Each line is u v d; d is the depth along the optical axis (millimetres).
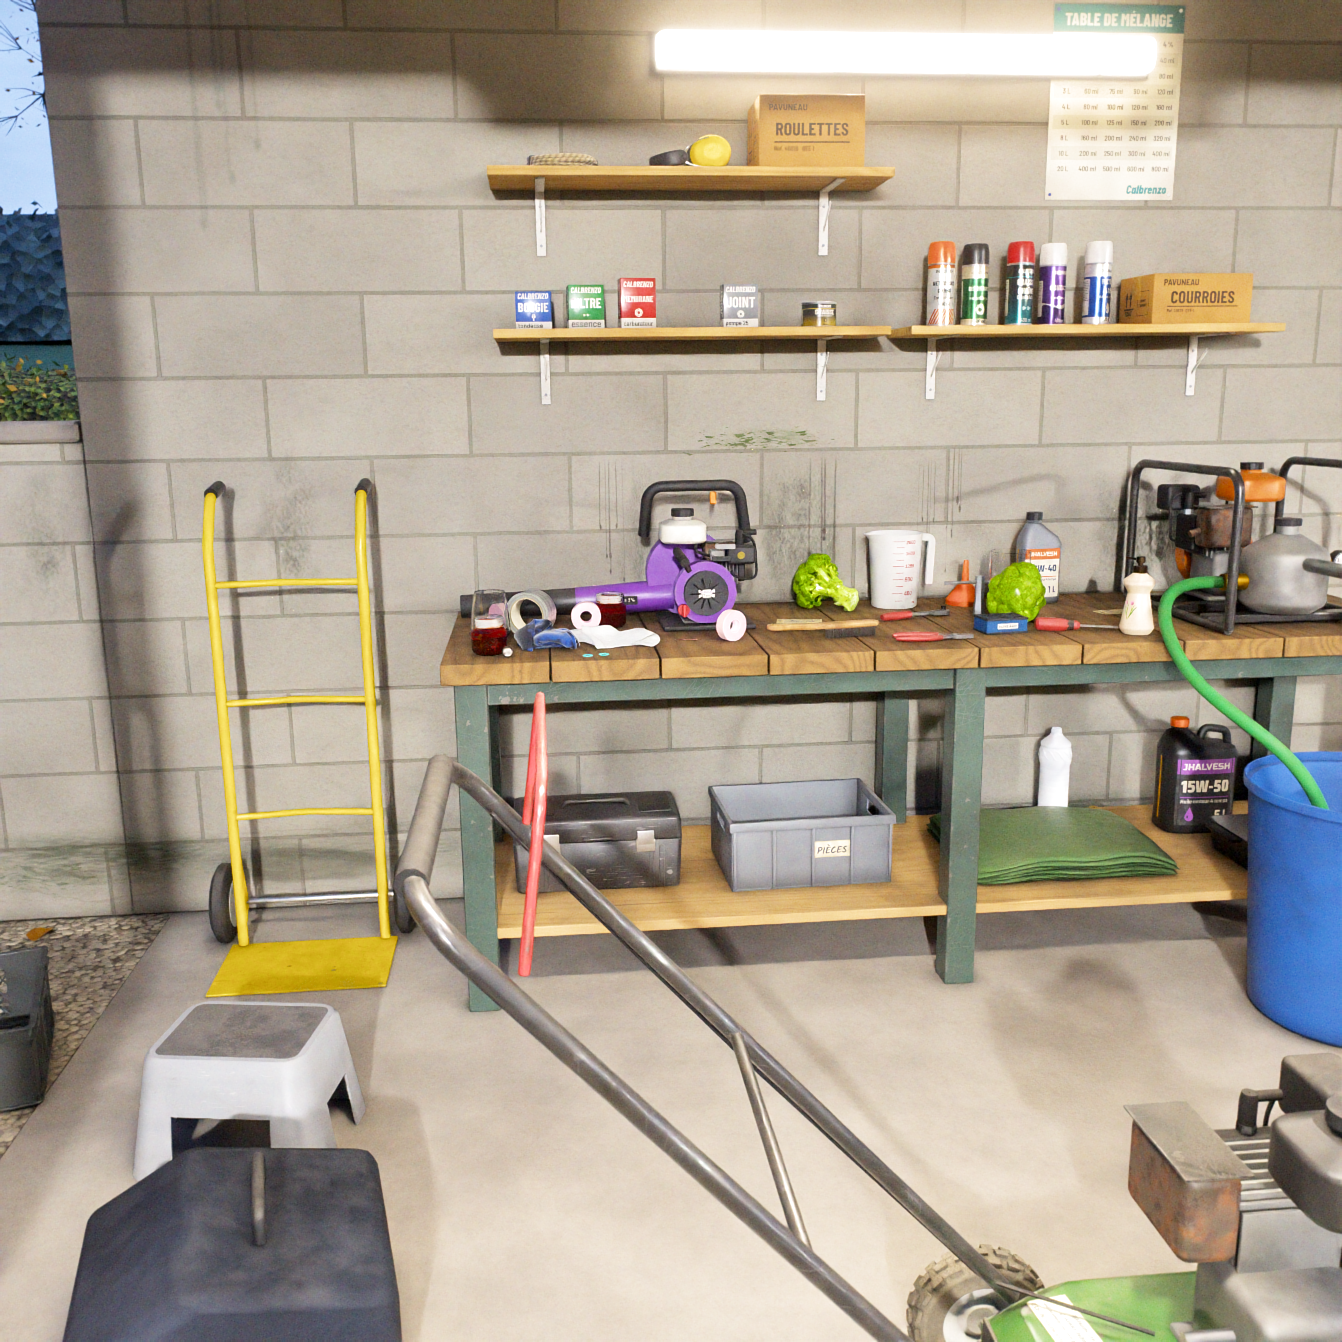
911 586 3193
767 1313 1864
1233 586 2772
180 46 2922
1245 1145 1505
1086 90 3141
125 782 3267
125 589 3166
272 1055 2187
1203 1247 1406
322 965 3016
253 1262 1633
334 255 3050
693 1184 2171
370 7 2944
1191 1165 1406
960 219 3179
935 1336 1694
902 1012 2764
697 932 3191
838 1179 2180
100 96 2927
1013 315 3079
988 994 2842
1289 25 3159
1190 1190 1393
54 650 3180
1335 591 3490
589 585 3280
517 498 3215
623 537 3263
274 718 3271
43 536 3119
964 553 3362
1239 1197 1401
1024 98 3133
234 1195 1763
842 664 2680
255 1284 1593
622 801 3020
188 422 3097
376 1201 1820
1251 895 2732
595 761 3381
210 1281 1583
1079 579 3409
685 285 3146
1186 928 3176
